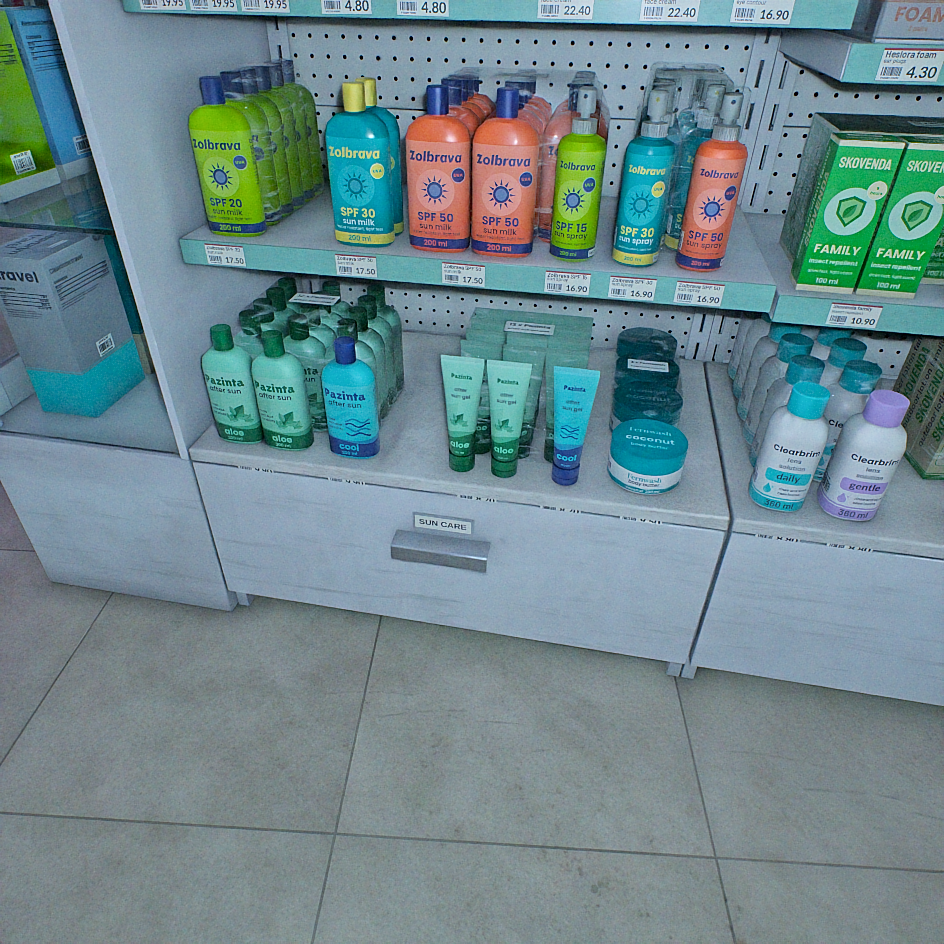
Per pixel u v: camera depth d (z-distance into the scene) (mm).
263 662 1010
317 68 992
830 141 682
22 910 740
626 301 1102
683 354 1135
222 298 945
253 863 781
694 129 747
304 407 865
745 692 977
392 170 794
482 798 846
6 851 789
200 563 1033
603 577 888
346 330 842
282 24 963
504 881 769
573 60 924
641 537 837
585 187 724
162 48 759
